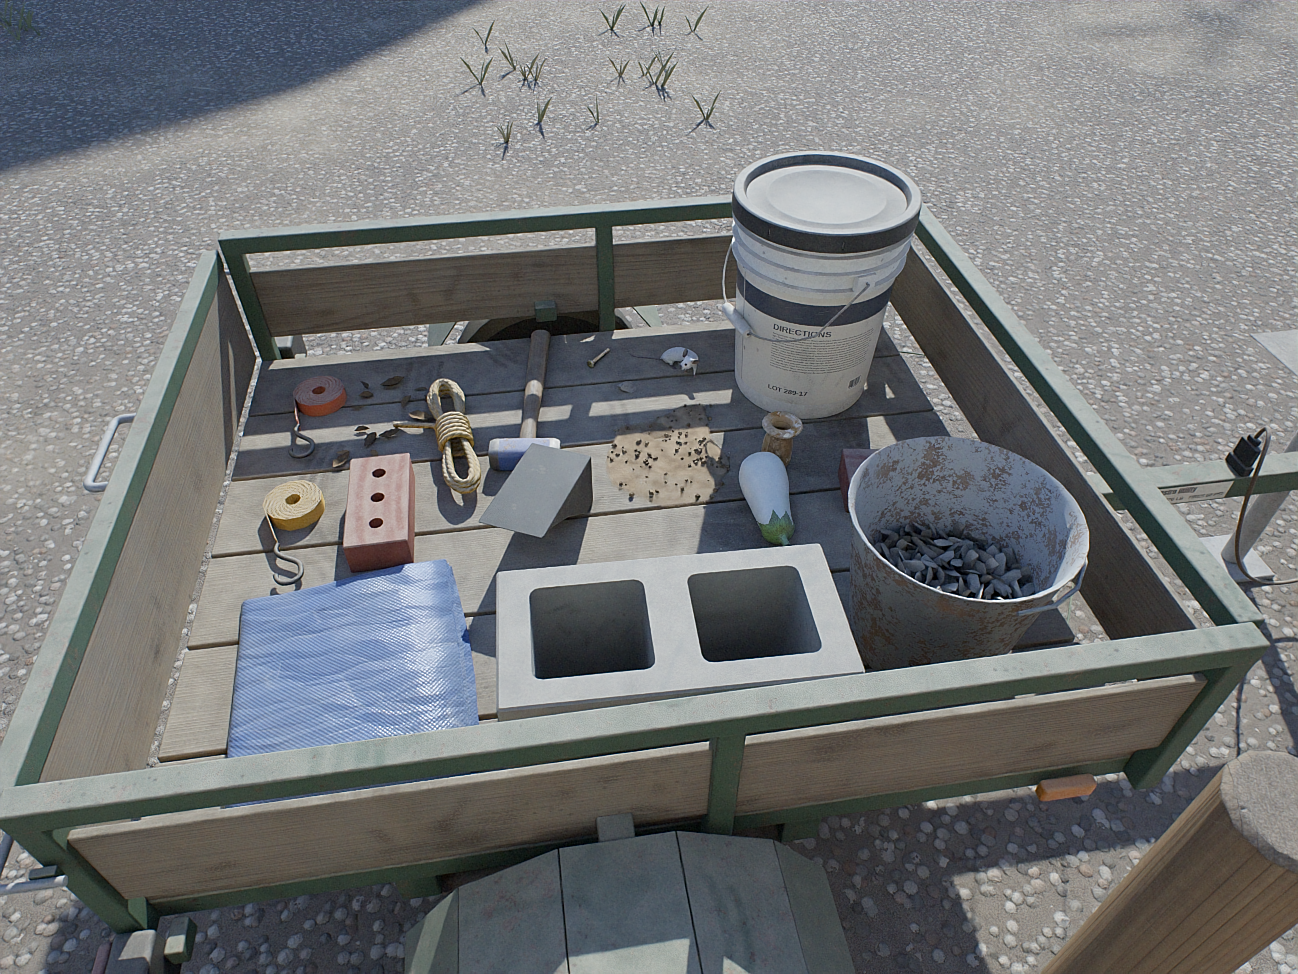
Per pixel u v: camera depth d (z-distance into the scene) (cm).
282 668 117.5
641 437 153.5
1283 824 21.1
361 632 120.9
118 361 242.1
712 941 88.4
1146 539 191.0
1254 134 349.7
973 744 98.8
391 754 82.8
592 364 167.8
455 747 83.3
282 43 429.8
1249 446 152.9
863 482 114.0
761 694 87.4
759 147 341.9
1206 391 228.2
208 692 117.1
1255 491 158.3
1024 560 117.0
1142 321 253.5
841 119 361.4
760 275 140.5
